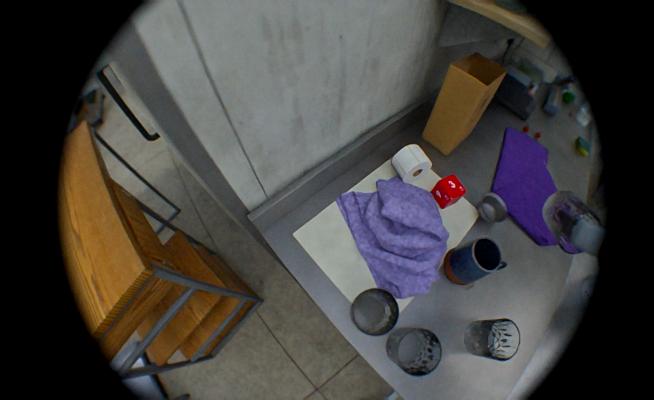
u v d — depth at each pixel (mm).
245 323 1188
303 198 542
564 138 719
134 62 148
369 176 597
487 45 737
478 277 391
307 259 490
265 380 1031
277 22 224
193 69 200
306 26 252
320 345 1137
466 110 487
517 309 414
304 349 1125
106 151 1937
